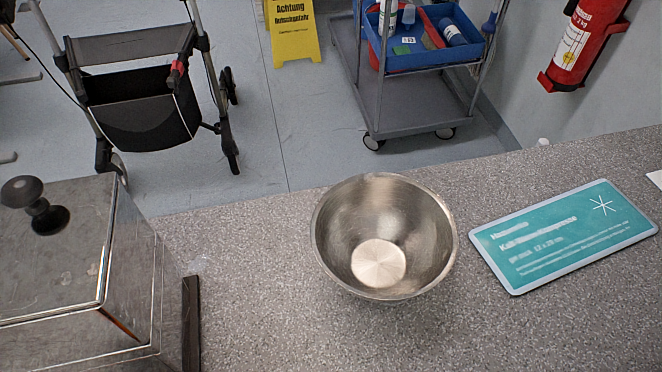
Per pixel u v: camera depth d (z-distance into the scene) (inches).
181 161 77.58
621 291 23.88
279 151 78.75
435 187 28.64
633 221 26.16
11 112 86.55
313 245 21.63
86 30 104.86
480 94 83.52
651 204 27.51
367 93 79.84
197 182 74.47
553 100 62.88
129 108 55.01
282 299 23.89
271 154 78.31
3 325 12.94
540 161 29.93
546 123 65.42
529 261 24.56
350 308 23.50
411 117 75.62
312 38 91.99
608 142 30.96
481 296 23.82
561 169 29.45
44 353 14.96
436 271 22.48
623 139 31.12
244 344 22.38
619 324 22.73
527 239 25.47
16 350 14.30
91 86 58.65
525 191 28.32
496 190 28.40
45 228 14.63
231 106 86.67
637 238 25.70
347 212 25.40
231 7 110.54
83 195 15.50
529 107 68.91
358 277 24.56
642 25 46.36
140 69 58.51
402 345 22.22
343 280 23.40
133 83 59.66
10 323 12.83
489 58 64.35
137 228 17.38
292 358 21.90
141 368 18.26
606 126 53.88
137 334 15.64
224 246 26.06
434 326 22.81
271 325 22.98
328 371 21.48
